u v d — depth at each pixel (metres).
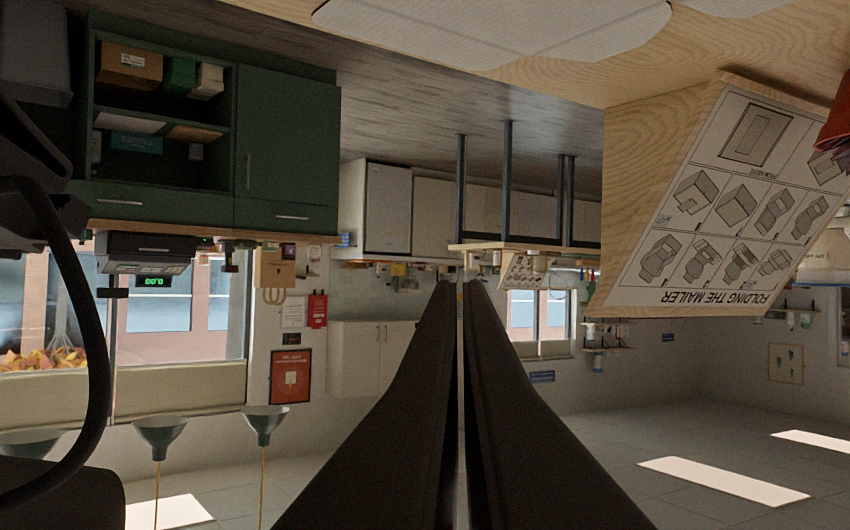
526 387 0.068
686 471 5.574
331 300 5.931
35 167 0.181
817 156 0.859
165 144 3.212
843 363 10.064
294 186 3.024
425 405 0.066
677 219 0.782
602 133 4.407
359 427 0.063
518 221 6.539
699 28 0.578
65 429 4.739
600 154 5.103
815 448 6.690
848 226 1.970
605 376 8.269
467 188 6.130
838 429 7.674
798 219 0.933
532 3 0.527
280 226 2.980
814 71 0.690
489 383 0.069
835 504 4.988
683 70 0.688
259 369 5.529
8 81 2.700
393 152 5.216
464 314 0.084
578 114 3.936
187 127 2.814
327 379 5.861
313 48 2.938
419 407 0.065
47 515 0.151
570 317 8.011
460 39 0.607
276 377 5.607
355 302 6.082
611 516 0.052
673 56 0.648
